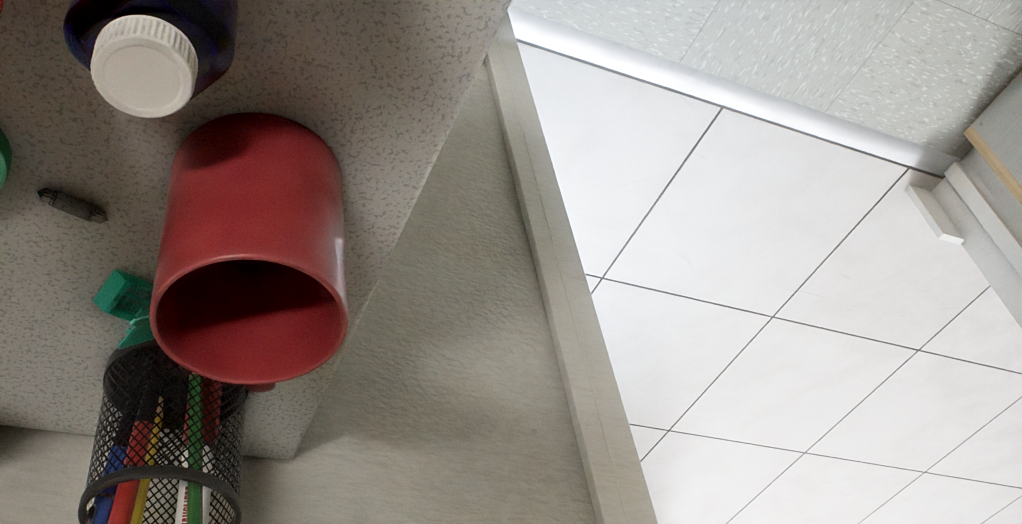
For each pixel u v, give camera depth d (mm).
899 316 2060
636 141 1608
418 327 780
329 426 672
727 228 1791
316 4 390
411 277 820
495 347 801
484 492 688
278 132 417
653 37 1459
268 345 430
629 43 1462
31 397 550
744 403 2236
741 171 1688
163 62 334
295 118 430
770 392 2215
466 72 423
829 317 2032
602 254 1801
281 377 416
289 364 420
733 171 1686
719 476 2473
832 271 1921
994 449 2548
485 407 747
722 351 2075
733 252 1843
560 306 857
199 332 418
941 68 1573
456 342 786
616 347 2018
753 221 1786
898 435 2432
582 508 715
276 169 399
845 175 1727
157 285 371
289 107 425
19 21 380
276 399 580
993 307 2078
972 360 2221
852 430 2386
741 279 1905
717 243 1818
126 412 521
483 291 847
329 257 387
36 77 399
